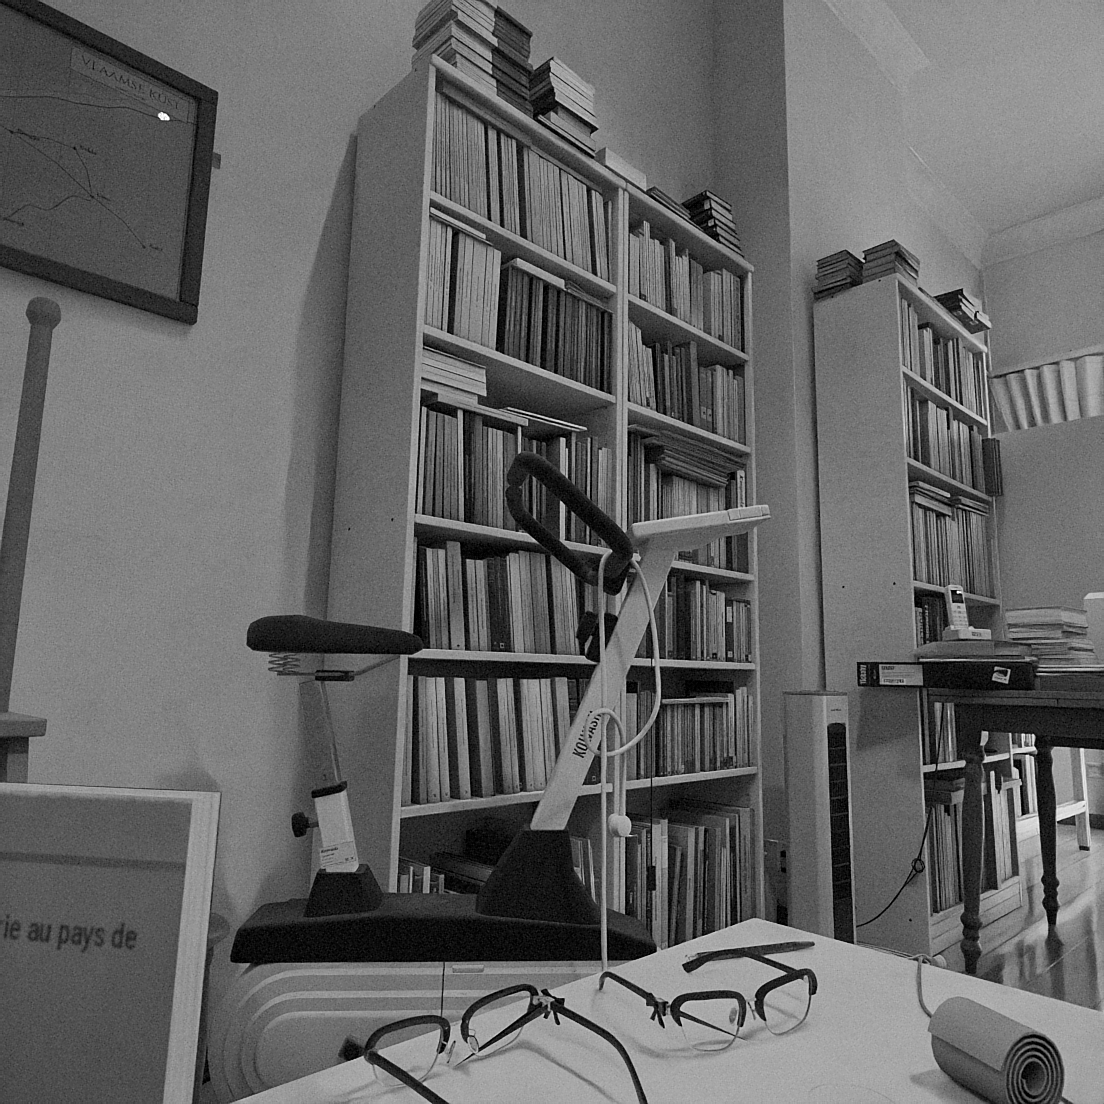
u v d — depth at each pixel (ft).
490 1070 1.831
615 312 6.691
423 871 4.904
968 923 6.967
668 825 6.848
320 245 5.903
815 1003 2.247
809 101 9.642
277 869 5.218
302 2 6.003
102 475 4.728
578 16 8.291
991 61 11.875
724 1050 1.952
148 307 4.940
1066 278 15.616
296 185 5.814
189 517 5.052
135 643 4.762
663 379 7.120
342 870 4.156
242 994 3.909
